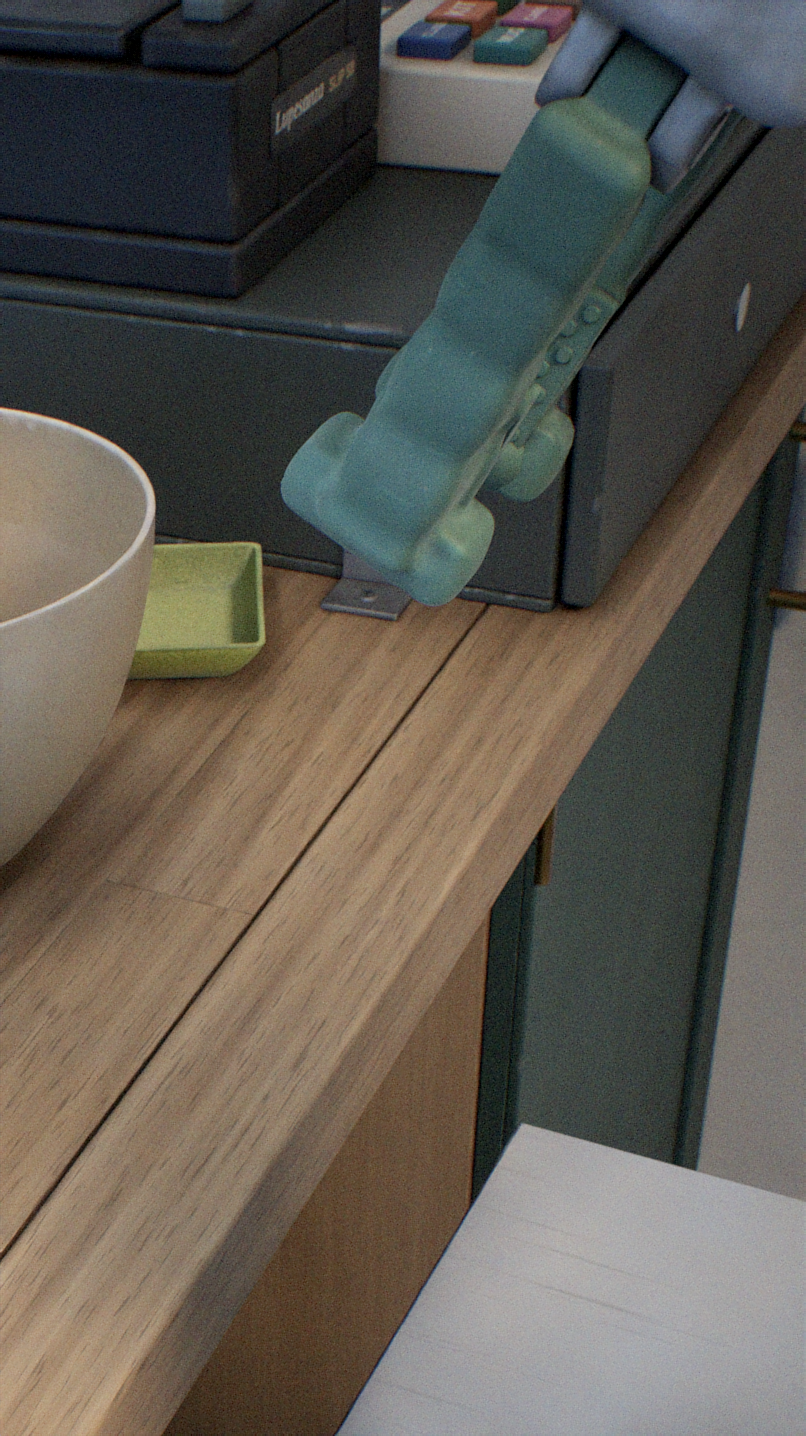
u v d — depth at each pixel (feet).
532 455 1.435
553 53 3.365
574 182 1.126
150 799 2.821
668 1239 2.664
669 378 3.157
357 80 3.265
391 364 1.452
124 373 3.197
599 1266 2.638
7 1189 2.292
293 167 3.140
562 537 3.065
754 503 4.311
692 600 4.026
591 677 2.993
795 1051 5.262
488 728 2.895
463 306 1.204
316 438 1.352
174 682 3.034
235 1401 4.350
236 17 2.952
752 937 5.149
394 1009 2.551
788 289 3.722
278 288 3.115
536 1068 3.723
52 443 2.730
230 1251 2.248
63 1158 2.322
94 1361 2.104
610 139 1.116
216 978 2.535
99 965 2.567
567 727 2.941
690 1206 2.704
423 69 3.355
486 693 2.960
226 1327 2.293
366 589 3.173
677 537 3.259
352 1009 2.476
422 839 2.715
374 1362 4.120
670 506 3.325
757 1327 2.549
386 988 2.510
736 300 3.408
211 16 2.937
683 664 4.089
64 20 2.994
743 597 4.436
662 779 4.166
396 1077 3.734
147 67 2.973
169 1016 2.488
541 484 1.446
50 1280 2.189
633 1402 2.477
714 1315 2.567
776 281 3.626
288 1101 2.366
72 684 2.445
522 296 1.181
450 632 3.087
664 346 3.090
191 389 3.163
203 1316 2.222
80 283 3.177
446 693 2.967
